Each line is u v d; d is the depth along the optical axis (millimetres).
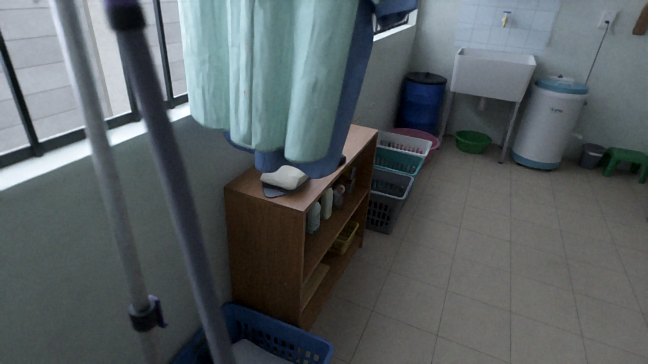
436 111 3407
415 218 2415
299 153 837
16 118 2824
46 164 723
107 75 3351
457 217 2455
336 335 1596
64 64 3046
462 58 2978
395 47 2928
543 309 1797
